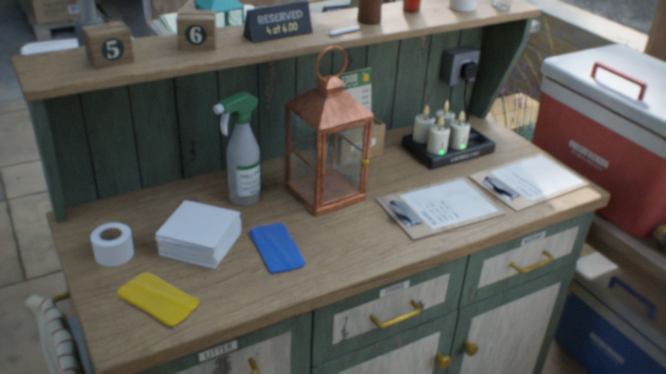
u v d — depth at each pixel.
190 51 1.239
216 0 2.255
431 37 1.635
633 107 1.472
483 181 1.517
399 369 1.471
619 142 1.530
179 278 1.204
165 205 1.396
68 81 1.106
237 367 1.195
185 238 1.221
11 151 3.272
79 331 2.193
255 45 1.279
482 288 1.471
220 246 1.233
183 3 3.860
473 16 1.483
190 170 1.487
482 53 1.733
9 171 3.118
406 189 1.488
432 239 1.335
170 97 1.370
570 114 1.641
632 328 1.828
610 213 1.610
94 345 1.061
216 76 1.397
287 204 1.418
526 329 1.673
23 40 4.502
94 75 1.130
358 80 1.542
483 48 1.725
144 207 1.387
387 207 1.416
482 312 1.525
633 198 1.537
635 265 1.596
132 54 1.176
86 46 1.161
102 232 1.233
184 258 1.245
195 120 1.427
